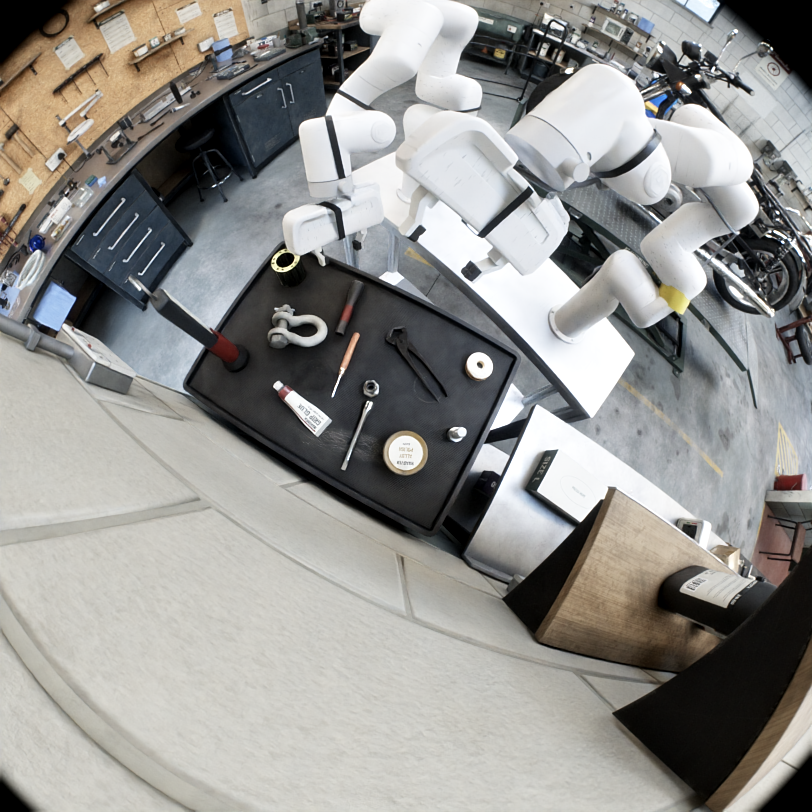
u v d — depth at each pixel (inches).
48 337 8.87
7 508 2.52
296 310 26.12
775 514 65.59
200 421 22.05
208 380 24.88
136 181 39.58
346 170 15.00
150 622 3.53
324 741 3.15
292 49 42.27
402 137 78.30
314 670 4.94
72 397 8.41
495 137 6.18
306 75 54.11
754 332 78.36
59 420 6.38
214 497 10.70
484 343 26.44
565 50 71.17
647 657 11.48
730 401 71.21
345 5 50.61
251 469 18.39
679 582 11.04
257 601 6.31
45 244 30.69
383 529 23.35
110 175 33.33
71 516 4.06
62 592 2.51
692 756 2.18
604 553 12.38
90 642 2.25
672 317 73.58
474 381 25.89
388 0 7.15
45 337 8.65
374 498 24.20
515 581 21.21
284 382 25.16
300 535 12.53
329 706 4.07
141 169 54.65
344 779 2.48
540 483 26.00
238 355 24.10
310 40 40.23
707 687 3.46
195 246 69.01
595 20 42.75
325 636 6.41
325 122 11.81
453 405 25.52
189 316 16.15
